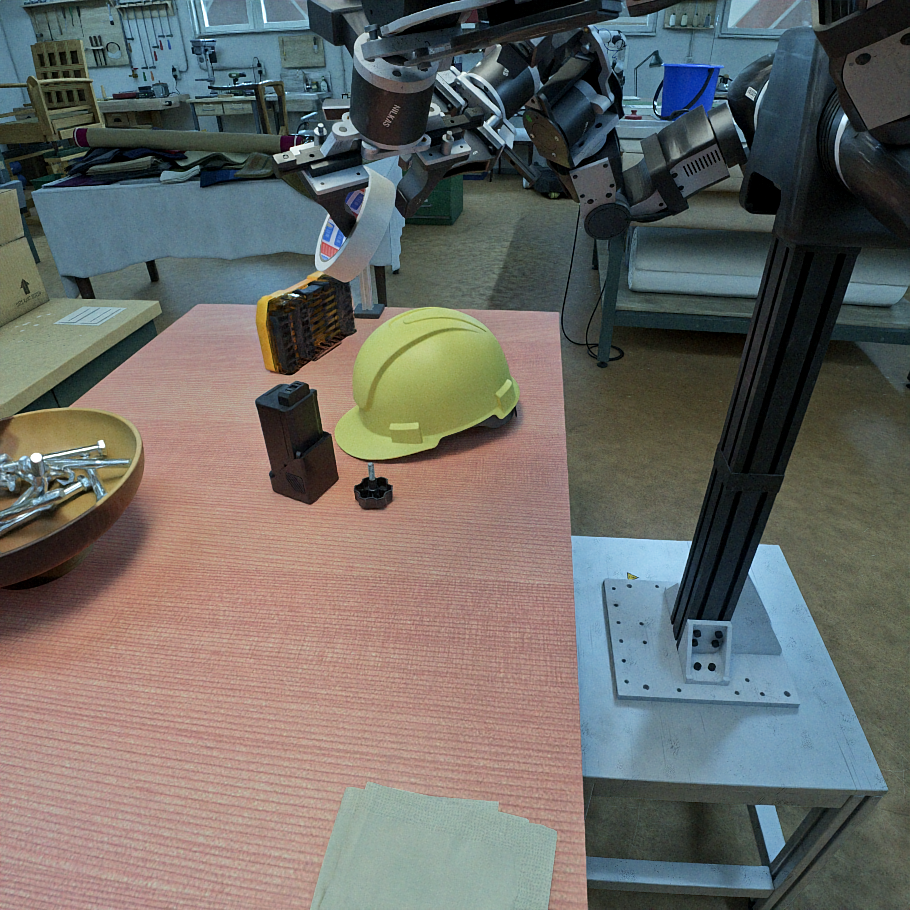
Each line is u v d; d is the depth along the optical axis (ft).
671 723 2.588
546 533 2.375
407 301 11.153
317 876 1.383
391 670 1.863
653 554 3.455
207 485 2.655
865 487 6.420
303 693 1.797
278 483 2.554
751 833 3.587
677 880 3.004
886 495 6.299
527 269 12.630
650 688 2.699
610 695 2.711
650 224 7.139
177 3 20.269
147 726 1.702
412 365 2.641
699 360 9.010
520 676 1.840
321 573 2.209
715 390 8.239
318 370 3.568
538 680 1.828
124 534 2.390
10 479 2.227
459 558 2.267
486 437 2.948
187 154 9.890
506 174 21.870
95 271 9.681
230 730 1.695
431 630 1.990
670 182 2.230
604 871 3.052
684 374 8.637
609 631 3.000
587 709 2.655
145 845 1.432
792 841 2.816
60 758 1.614
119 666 1.872
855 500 6.240
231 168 9.092
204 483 2.667
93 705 1.755
